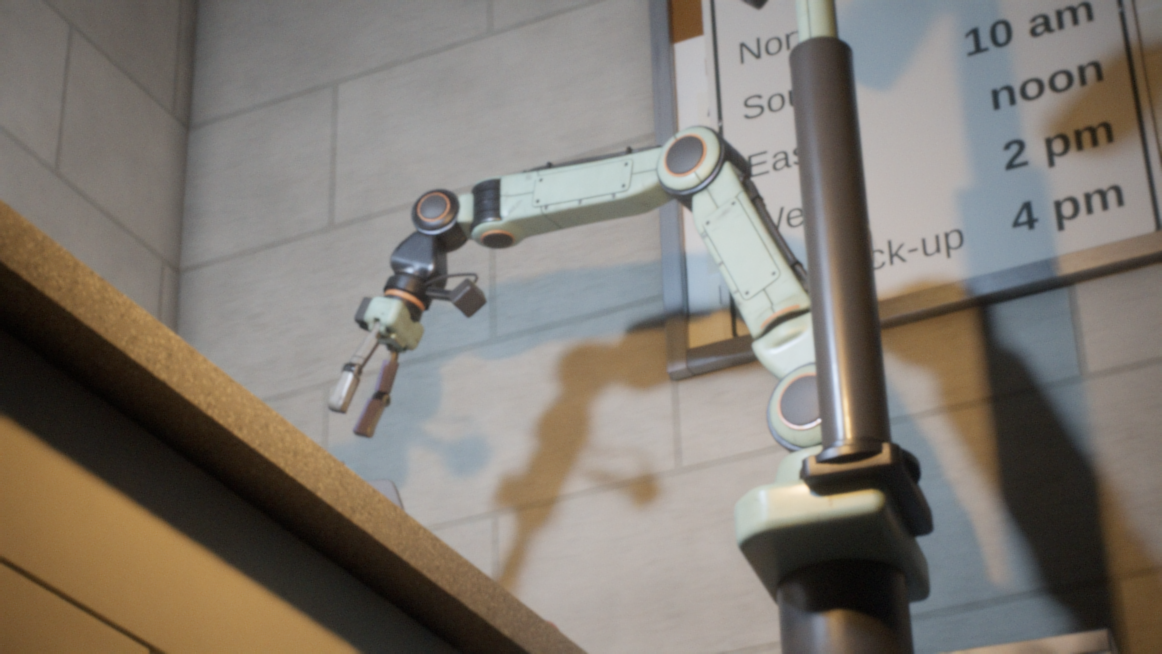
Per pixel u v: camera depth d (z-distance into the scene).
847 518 1.768
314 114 2.788
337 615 1.702
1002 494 2.185
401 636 1.782
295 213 2.731
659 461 2.364
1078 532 2.136
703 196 2.081
